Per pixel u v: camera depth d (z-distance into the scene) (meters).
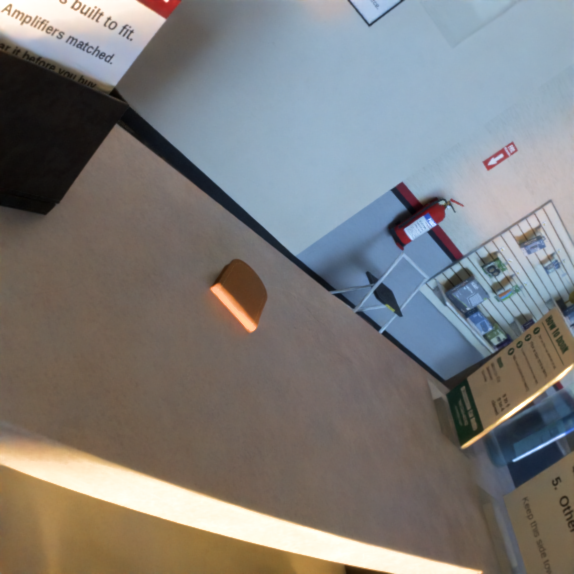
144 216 0.447
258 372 0.459
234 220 0.582
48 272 0.325
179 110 3.286
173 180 0.521
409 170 3.666
